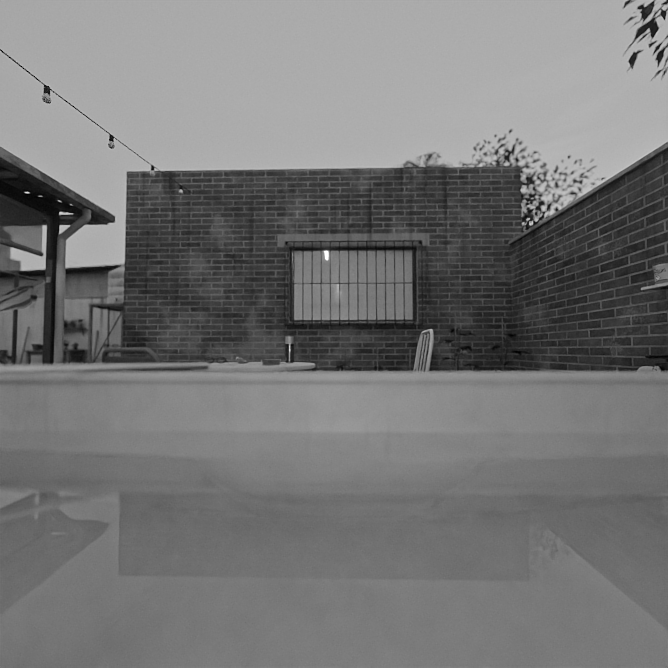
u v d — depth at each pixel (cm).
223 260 412.4
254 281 410.6
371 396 94.6
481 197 408.4
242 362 197.4
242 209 414.2
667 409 92.9
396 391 94.5
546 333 335.9
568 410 93.5
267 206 413.6
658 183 218.0
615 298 252.3
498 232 406.4
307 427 95.1
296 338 407.0
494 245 405.9
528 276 367.2
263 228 412.7
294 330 407.4
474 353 401.8
